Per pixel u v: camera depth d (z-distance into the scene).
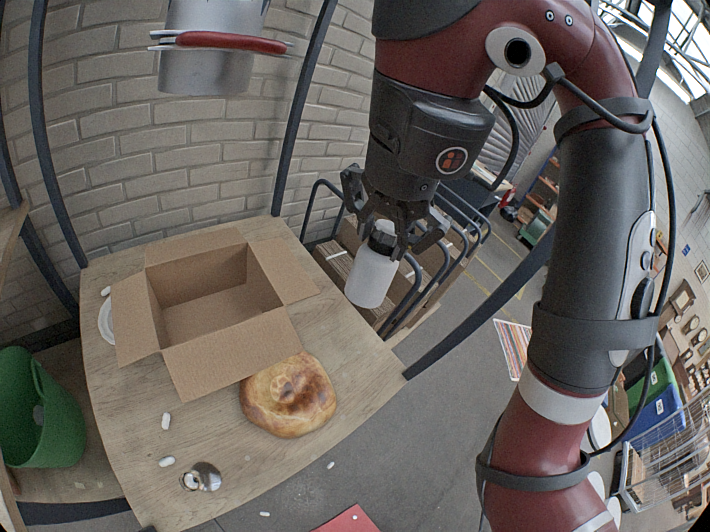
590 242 0.104
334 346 0.633
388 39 0.108
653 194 0.069
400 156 0.152
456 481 0.838
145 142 0.491
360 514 0.655
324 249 1.160
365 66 0.777
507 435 0.148
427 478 0.842
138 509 0.171
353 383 0.570
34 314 0.384
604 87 0.077
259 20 0.165
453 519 0.664
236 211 0.905
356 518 0.632
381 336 1.296
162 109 0.466
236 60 0.178
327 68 0.700
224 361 0.370
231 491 0.295
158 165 0.564
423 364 0.559
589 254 0.105
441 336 1.573
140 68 0.344
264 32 0.488
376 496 0.742
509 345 1.693
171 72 0.153
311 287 0.549
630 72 0.056
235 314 0.591
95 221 0.494
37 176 0.263
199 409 0.397
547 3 0.055
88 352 0.341
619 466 0.758
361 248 0.345
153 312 0.377
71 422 0.303
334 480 0.768
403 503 0.728
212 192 0.771
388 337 1.260
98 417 0.261
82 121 0.307
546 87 0.101
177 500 0.231
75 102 0.261
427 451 0.958
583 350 0.102
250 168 0.814
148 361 0.415
